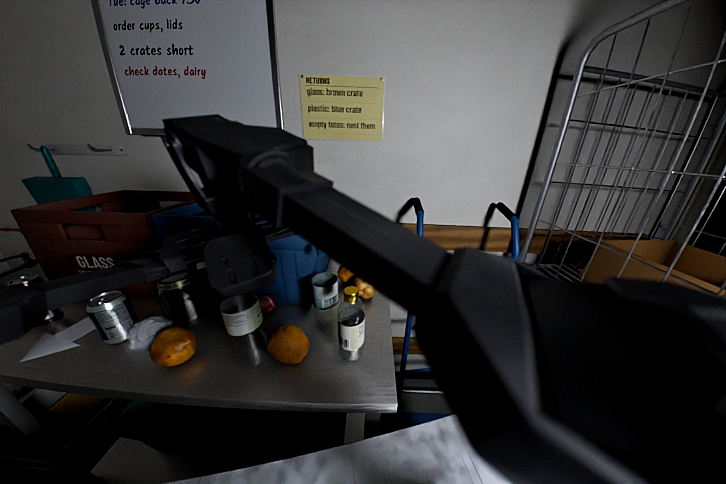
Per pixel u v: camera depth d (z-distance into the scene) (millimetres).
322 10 626
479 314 71
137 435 594
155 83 675
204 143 137
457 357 66
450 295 75
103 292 220
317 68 683
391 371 428
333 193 138
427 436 361
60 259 534
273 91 695
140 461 675
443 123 751
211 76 674
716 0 603
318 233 109
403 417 1046
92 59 651
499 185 836
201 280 565
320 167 800
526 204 866
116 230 510
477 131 762
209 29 627
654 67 684
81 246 522
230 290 156
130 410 661
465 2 623
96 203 668
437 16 636
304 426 799
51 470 646
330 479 303
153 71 662
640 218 897
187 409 843
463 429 61
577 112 740
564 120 645
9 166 767
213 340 471
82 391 354
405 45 664
